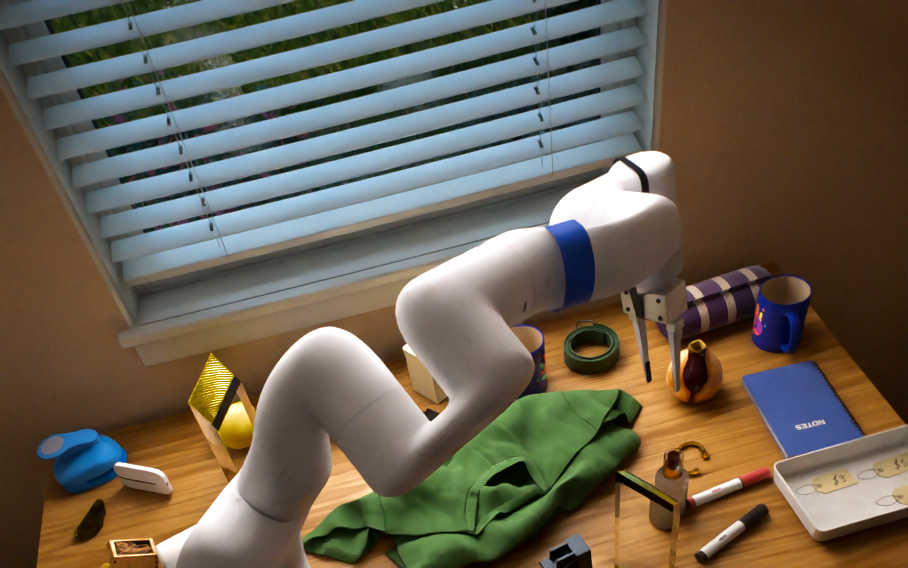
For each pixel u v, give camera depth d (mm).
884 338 1938
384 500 1356
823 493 1314
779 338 1490
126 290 1513
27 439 1654
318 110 1372
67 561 1449
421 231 1576
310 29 1254
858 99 1497
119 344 1507
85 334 1514
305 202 1463
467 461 1399
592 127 1478
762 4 1346
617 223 866
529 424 1427
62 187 1330
